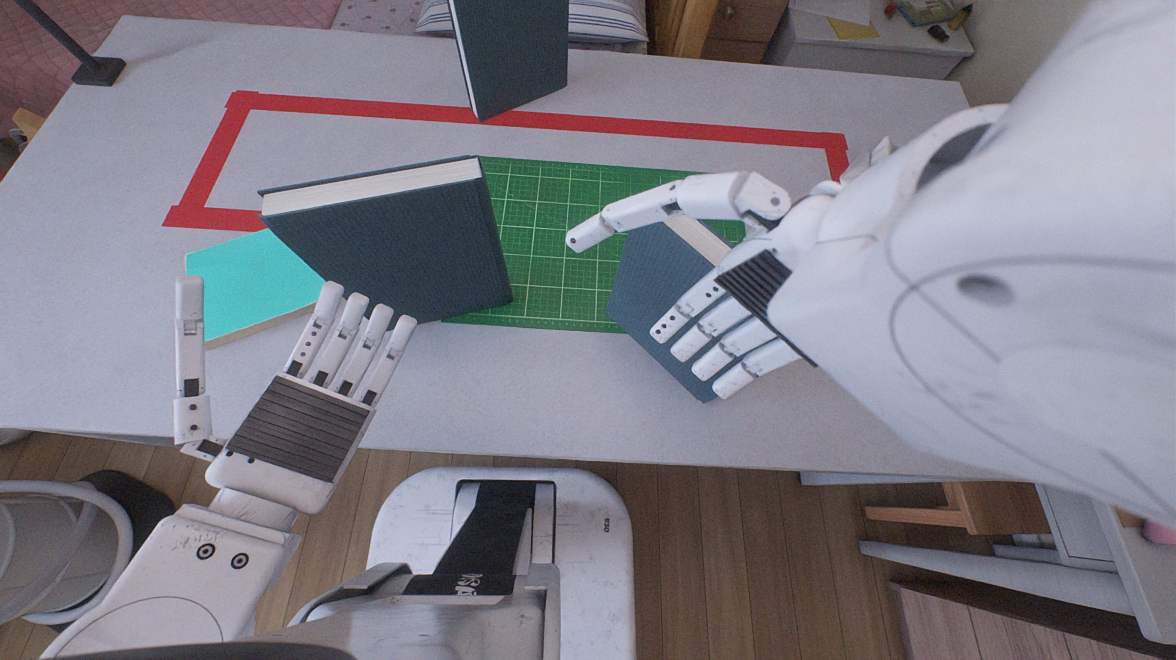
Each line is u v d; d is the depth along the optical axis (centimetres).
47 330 55.6
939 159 13.5
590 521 83.7
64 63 102.5
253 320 55.5
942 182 6.8
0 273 58.3
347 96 74.4
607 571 80.5
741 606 111.7
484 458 122.8
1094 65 6.3
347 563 110.9
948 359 8.2
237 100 72.7
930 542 120.1
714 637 108.8
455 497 85.0
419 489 84.3
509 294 57.9
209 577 23.1
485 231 43.1
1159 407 5.8
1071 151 5.1
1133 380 5.7
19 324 55.7
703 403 56.4
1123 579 60.4
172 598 22.2
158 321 56.9
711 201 18.3
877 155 71.5
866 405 12.4
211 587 23.0
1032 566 74.4
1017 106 7.5
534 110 75.3
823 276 11.5
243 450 29.2
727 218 18.8
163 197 64.5
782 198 17.2
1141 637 70.5
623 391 56.5
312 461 30.8
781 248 17.2
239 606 23.2
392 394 54.7
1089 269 5.1
